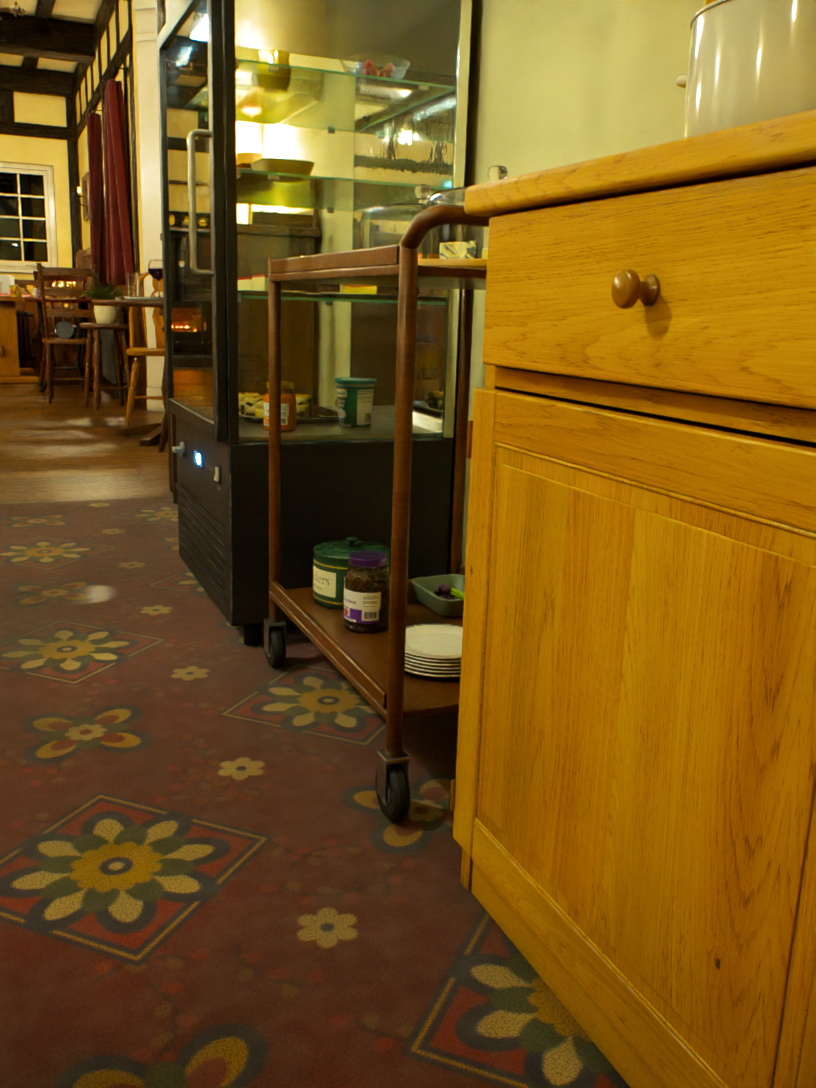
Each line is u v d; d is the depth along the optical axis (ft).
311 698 6.213
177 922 3.930
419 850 4.508
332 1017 3.432
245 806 4.853
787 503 2.256
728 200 2.376
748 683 2.415
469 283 5.116
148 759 5.318
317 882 4.232
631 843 2.924
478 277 4.315
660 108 4.974
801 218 2.168
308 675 6.598
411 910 4.056
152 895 4.103
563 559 3.178
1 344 27.587
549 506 3.238
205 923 3.929
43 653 6.851
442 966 3.716
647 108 5.070
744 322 2.352
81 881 4.186
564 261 3.064
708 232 2.449
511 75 6.324
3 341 27.589
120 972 3.627
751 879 2.450
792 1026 2.360
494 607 3.649
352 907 4.064
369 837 4.605
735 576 2.434
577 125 5.668
